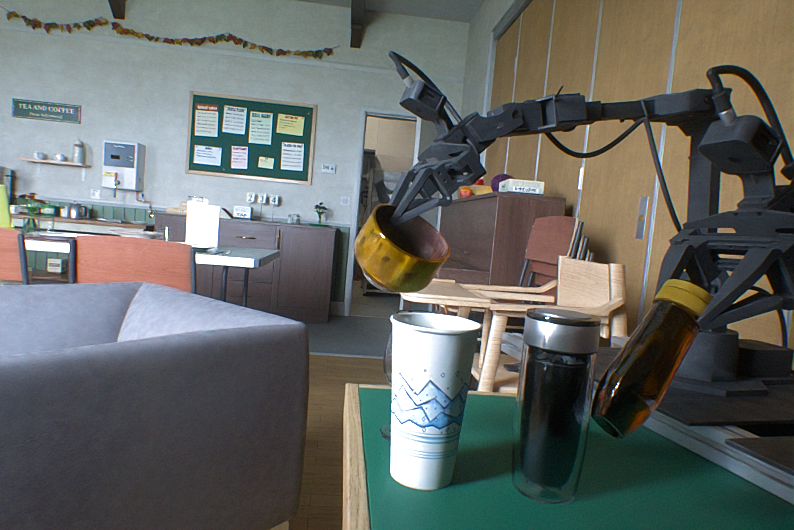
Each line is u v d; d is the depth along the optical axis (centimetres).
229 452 99.1
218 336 95.6
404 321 55.4
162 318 127.5
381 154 891.8
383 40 517.8
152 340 86.8
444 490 50.7
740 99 153.8
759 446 56.9
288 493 112.8
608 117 74.6
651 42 203.2
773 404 74.0
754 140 43.1
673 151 183.7
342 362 358.5
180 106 505.6
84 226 455.4
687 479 58.0
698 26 175.7
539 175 310.9
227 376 97.0
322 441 227.9
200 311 124.7
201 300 131.1
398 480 51.4
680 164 179.3
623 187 215.1
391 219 65.8
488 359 133.7
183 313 125.9
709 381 79.9
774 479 56.1
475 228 284.2
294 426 111.5
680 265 48.0
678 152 180.9
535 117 70.7
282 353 107.1
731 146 44.0
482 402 78.2
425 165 70.8
